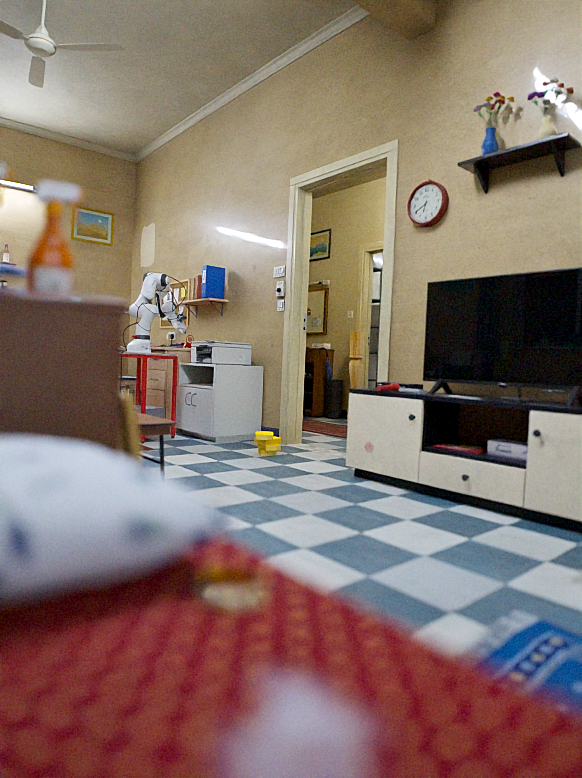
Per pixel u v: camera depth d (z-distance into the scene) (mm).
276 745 293
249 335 4524
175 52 4122
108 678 351
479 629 1264
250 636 420
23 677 345
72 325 883
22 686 335
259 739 298
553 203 2540
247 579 525
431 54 3088
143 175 6257
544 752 292
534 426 2188
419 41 3155
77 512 459
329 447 4093
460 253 2949
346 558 1726
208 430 4058
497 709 334
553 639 1210
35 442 629
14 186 5492
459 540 1950
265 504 2354
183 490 569
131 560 479
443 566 1681
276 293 4189
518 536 2017
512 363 2501
